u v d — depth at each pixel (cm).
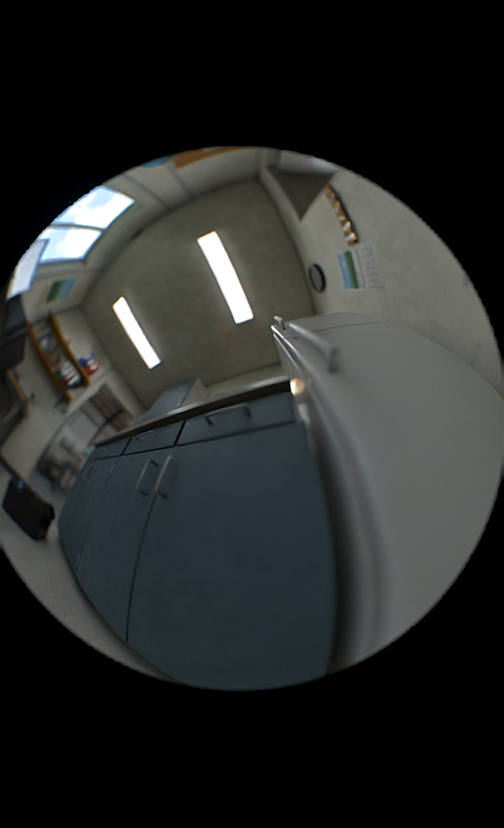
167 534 23.2
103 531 26.5
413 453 9.3
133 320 146.8
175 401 146.4
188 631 6.6
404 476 8.6
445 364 10.7
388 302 36.0
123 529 26.1
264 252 96.6
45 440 76.3
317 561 12.7
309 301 130.5
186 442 43.7
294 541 16.3
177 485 32.5
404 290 21.9
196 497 28.4
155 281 118.0
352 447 15.3
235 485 27.5
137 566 17.7
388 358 21.6
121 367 203.8
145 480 37.8
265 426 36.3
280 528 18.7
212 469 32.6
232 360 195.1
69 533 27.1
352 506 15.4
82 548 21.1
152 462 39.2
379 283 33.9
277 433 33.1
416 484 7.2
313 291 115.3
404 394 14.5
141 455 48.8
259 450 31.7
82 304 111.5
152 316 151.0
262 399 44.7
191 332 169.5
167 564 17.9
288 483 23.8
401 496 7.7
